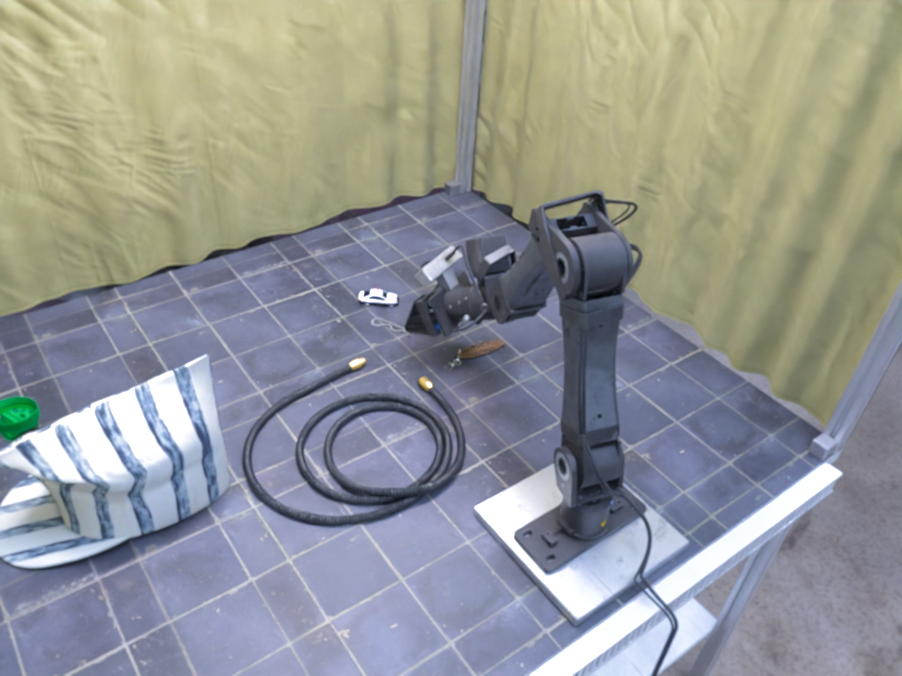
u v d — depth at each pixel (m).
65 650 0.884
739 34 1.139
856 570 1.999
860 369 1.115
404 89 1.629
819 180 1.114
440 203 1.771
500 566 1.009
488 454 1.164
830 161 1.092
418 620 0.941
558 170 1.586
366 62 1.527
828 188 1.116
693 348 1.398
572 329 0.904
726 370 1.353
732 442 1.213
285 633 0.917
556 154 1.576
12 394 1.207
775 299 1.249
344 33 1.476
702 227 1.330
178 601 0.942
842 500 2.186
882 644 1.834
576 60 1.438
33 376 1.242
